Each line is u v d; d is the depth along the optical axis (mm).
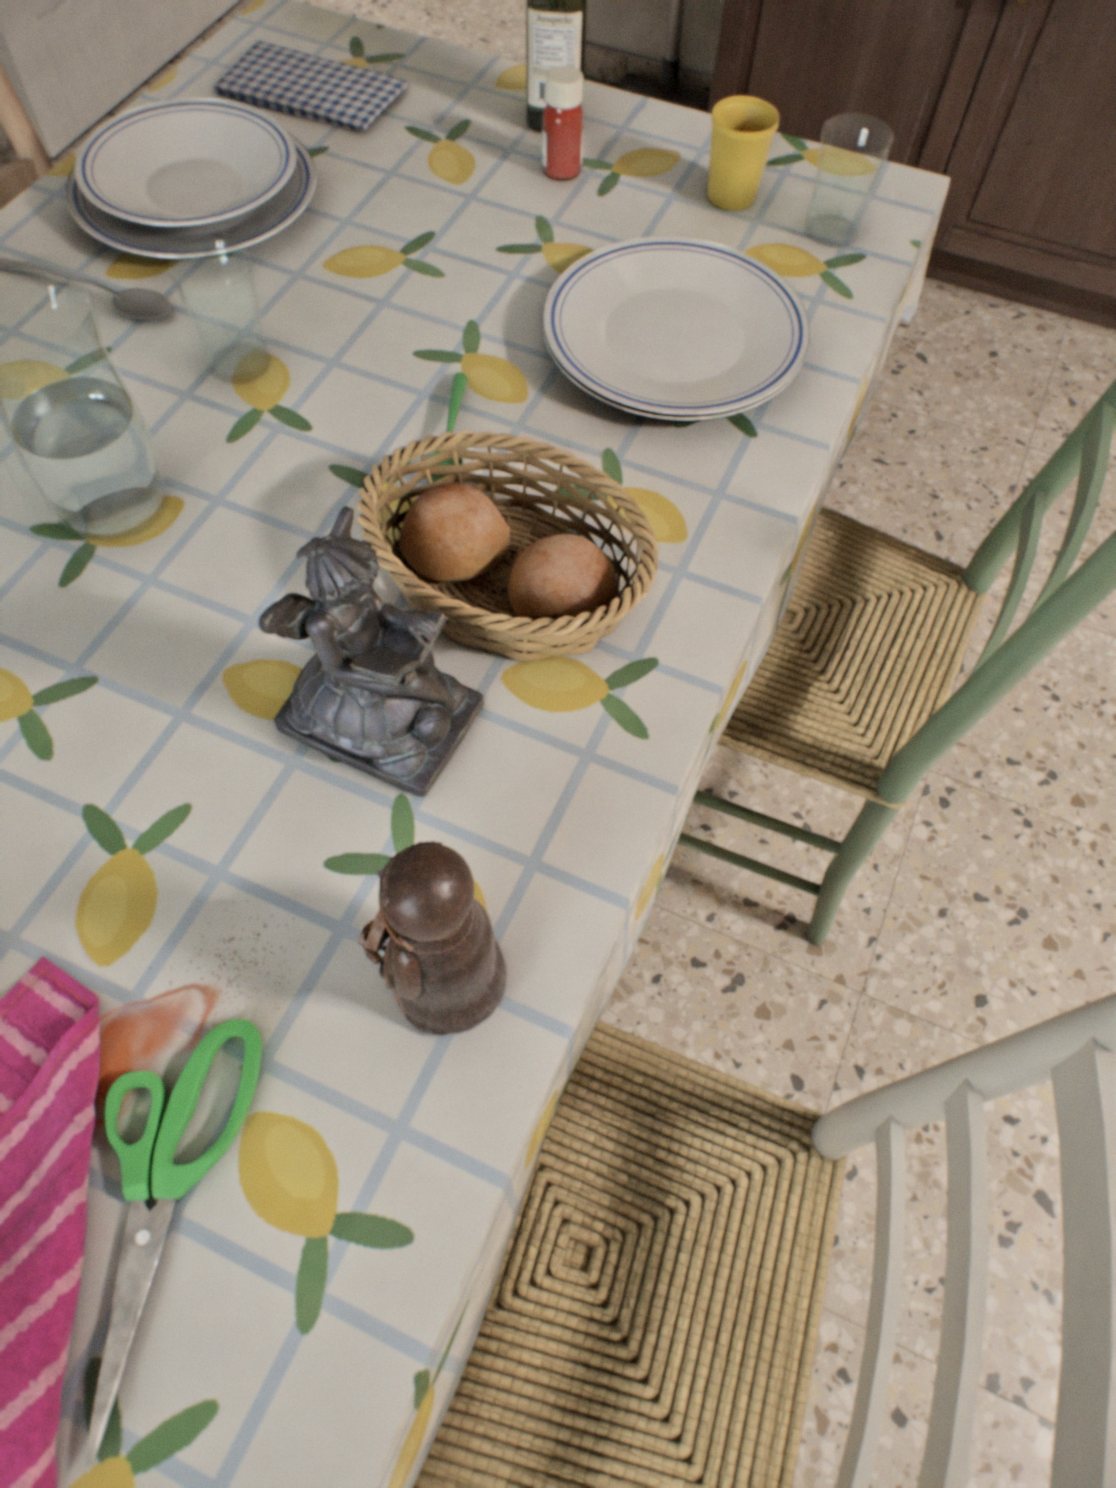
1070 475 1111
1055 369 2171
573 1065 789
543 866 752
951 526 1942
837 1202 934
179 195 1120
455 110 1246
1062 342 2214
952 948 1522
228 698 818
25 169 1399
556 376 1017
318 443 962
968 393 2128
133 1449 572
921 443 2052
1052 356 2191
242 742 798
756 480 953
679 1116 961
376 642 725
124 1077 660
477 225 1135
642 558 813
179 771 784
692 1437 836
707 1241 911
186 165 1148
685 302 1057
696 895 1553
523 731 810
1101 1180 545
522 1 2881
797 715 1187
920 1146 1381
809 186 1187
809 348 1047
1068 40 1833
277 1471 568
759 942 1518
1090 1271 537
